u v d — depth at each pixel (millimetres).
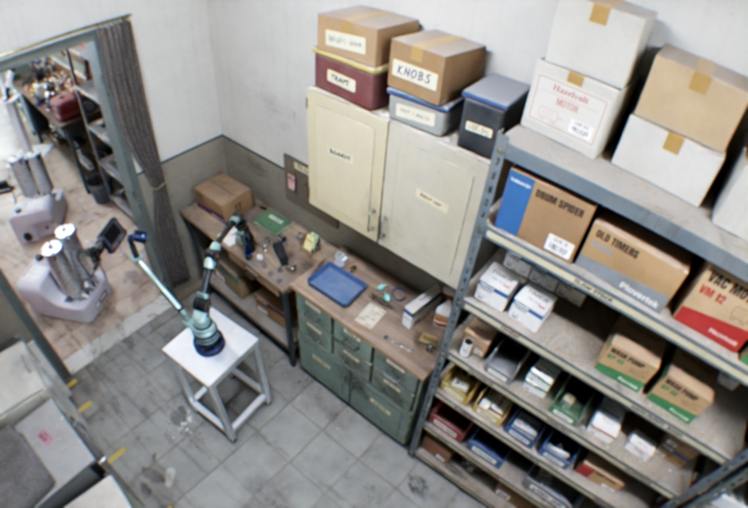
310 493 2531
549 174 1213
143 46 2280
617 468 1780
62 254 2886
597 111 1150
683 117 1036
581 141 1228
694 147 1038
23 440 1695
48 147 5139
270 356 3230
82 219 4164
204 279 2213
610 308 1713
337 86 1769
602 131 1168
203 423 2790
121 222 4172
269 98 2542
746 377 1080
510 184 1329
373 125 1740
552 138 1290
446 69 1426
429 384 2158
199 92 2754
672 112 1049
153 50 2344
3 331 2318
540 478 2140
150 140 2556
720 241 1003
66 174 4729
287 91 2411
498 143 1265
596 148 1205
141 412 2784
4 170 4741
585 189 1163
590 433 1667
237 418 2703
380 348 2255
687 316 1168
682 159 1076
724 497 1357
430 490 2599
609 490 1791
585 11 1041
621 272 1243
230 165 3227
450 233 1774
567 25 1091
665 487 1491
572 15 1067
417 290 2581
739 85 939
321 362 2828
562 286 1709
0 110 5993
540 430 2015
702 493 1405
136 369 3021
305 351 2901
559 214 1278
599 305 1721
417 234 1897
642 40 1048
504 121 1424
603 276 1293
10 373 1943
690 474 1527
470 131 1498
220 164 3209
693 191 1094
